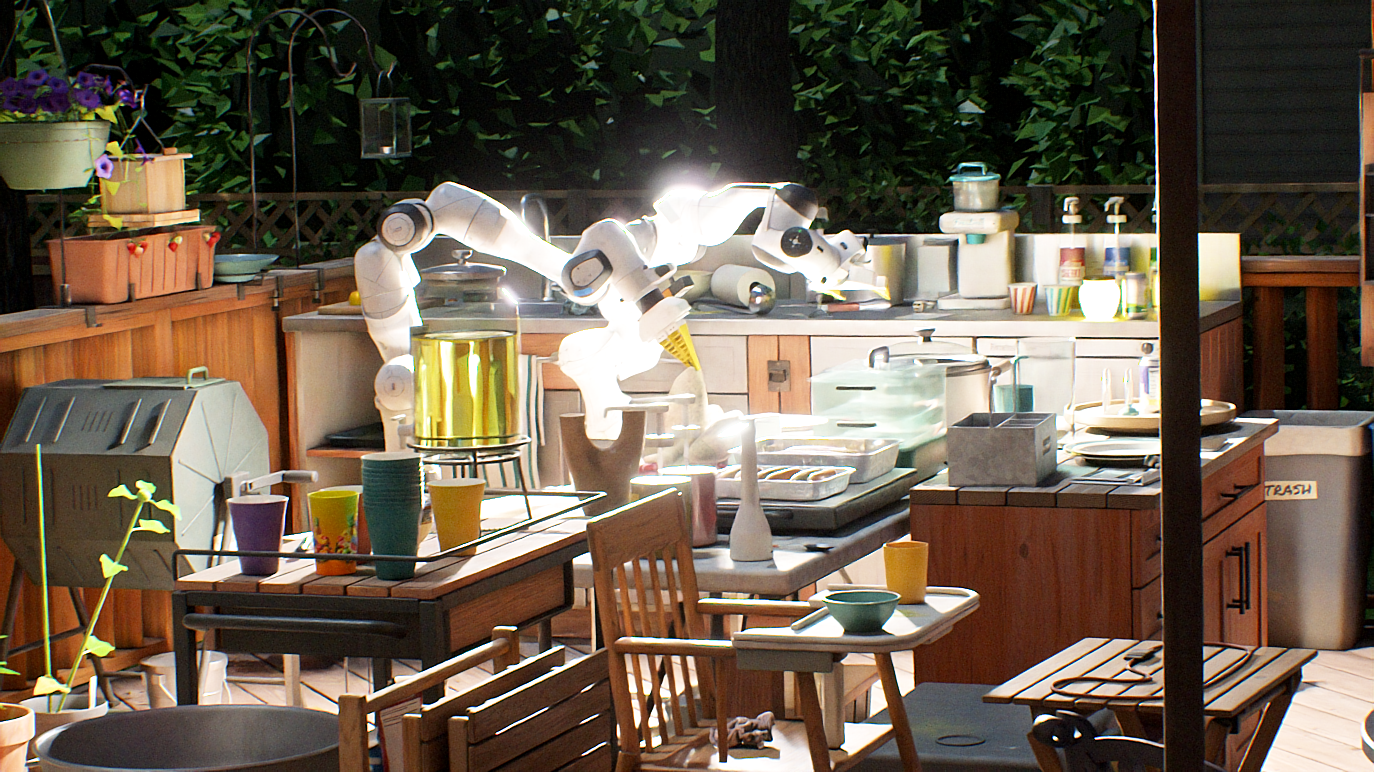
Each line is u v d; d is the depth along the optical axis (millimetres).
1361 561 9248
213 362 9633
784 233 7316
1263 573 7587
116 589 9183
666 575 5603
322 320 9735
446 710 4759
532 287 10193
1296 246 14903
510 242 7349
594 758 5086
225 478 8277
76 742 5160
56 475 8210
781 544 6356
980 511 6578
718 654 5266
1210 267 9482
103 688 8820
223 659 8374
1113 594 6504
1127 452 6987
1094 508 6501
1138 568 6484
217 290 9527
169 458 8101
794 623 5295
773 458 6744
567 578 5934
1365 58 9244
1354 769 7731
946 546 6609
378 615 5494
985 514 6575
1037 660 6570
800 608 5602
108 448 8170
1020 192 15924
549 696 4921
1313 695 8572
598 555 5335
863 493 6580
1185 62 3177
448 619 5457
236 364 9772
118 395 8274
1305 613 9162
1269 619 9199
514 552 5687
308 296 10179
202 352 9497
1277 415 9447
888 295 7566
